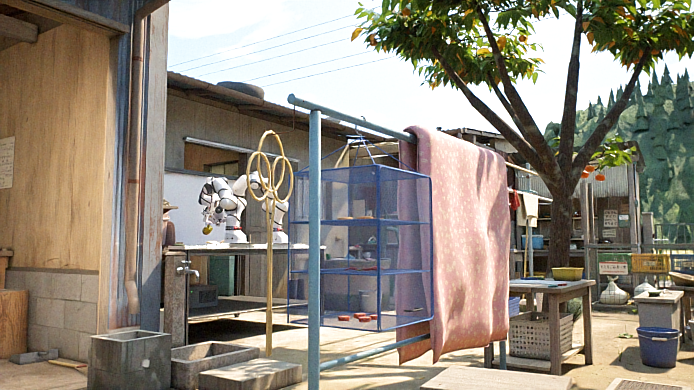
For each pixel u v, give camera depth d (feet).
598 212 29.008
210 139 20.219
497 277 8.503
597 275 23.120
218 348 11.657
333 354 12.969
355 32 14.254
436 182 7.060
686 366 11.685
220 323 18.170
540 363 10.130
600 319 19.173
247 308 15.677
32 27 14.285
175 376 9.838
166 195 17.732
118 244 10.626
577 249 29.471
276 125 23.226
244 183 15.925
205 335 15.729
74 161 12.875
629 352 13.221
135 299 10.169
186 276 13.359
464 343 7.518
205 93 18.862
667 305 12.297
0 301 12.532
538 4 12.143
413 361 12.182
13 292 12.710
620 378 10.603
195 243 18.575
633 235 26.533
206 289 16.155
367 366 11.675
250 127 21.951
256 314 20.574
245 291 21.074
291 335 15.736
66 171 13.048
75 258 12.551
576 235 29.551
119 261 10.649
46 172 13.587
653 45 14.681
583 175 15.159
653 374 10.955
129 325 10.738
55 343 12.770
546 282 11.157
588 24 13.324
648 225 27.778
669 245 20.129
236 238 14.784
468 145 8.089
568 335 11.335
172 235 15.120
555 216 13.625
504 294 8.761
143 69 11.284
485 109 14.062
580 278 11.911
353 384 10.156
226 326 17.491
